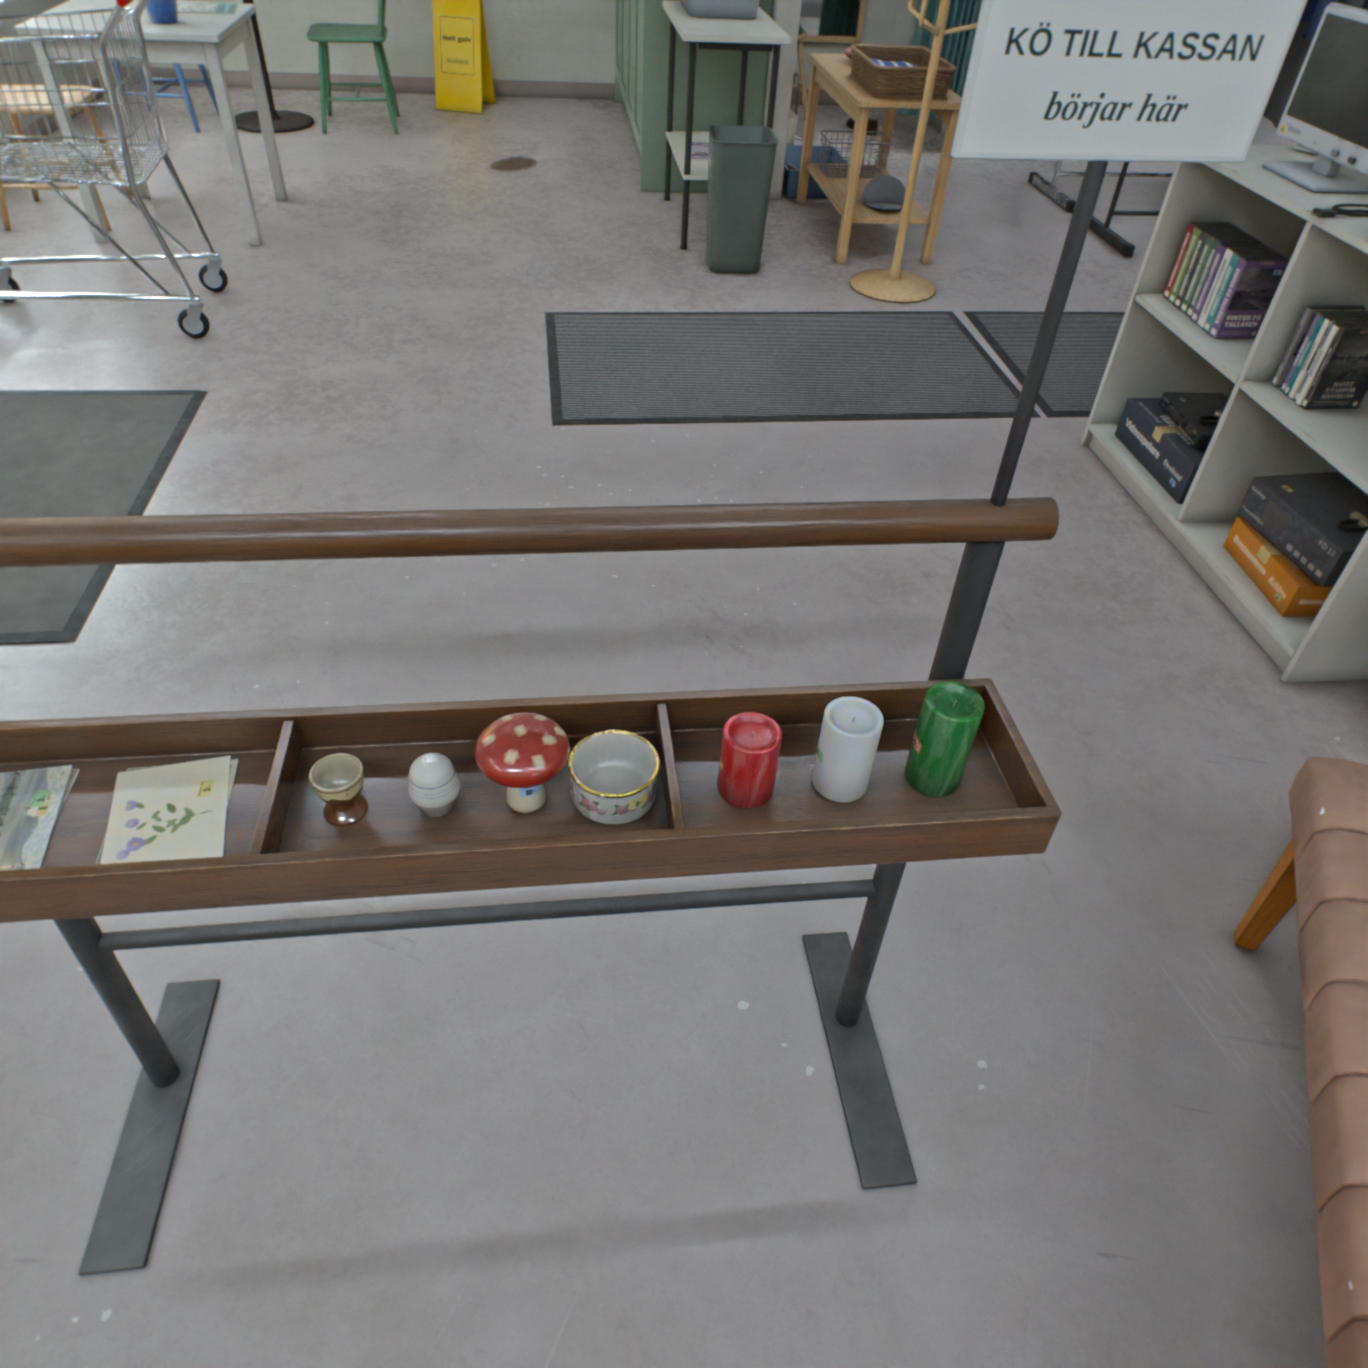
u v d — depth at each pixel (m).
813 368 3.495
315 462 2.862
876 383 3.427
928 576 2.582
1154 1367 1.282
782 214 4.804
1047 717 2.197
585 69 6.297
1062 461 3.081
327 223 4.388
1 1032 1.542
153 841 0.945
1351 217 2.173
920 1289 1.335
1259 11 0.729
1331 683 2.332
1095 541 2.746
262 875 0.886
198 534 0.892
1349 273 2.281
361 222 4.421
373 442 2.965
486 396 3.225
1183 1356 1.293
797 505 0.965
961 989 1.677
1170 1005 1.674
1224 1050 1.618
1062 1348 1.293
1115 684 2.292
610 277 4.072
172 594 2.374
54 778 0.998
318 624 2.316
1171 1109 1.539
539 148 5.471
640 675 2.236
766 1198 1.411
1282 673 2.352
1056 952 1.741
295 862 0.880
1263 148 2.608
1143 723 2.197
